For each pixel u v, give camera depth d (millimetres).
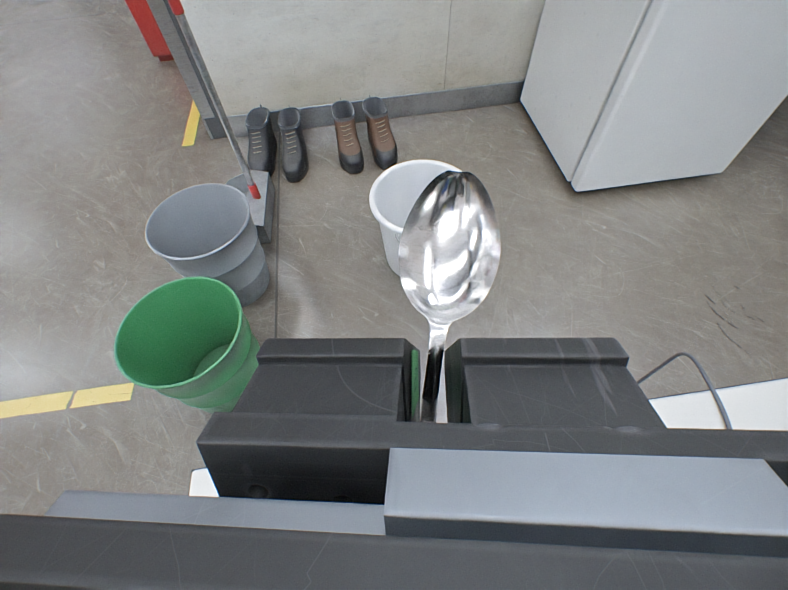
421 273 162
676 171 1373
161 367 984
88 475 984
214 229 1241
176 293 961
